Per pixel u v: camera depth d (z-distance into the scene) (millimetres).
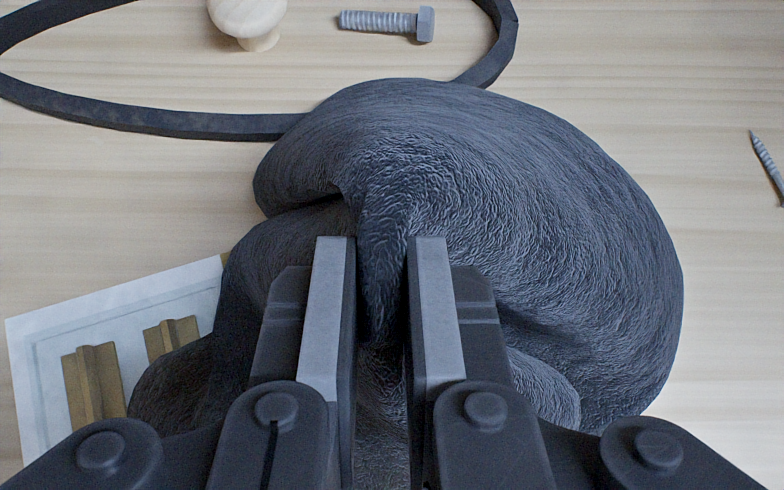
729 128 259
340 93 240
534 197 152
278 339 99
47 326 241
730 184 252
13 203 257
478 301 107
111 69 275
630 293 188
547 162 174
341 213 139
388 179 117
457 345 92
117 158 262
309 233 154
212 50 276
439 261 109
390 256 109
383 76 270
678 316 224
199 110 268
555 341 204
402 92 212
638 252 196
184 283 244
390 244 109
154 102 269
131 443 77
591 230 173
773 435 224
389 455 207
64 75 275
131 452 76
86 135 266
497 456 75
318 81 271
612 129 261
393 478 209
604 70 269
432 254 111
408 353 105
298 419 80
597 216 182
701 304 238
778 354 232
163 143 264
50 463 74
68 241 252
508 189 141
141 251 250
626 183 213
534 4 279
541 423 86
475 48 273
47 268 249
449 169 126
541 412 162
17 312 244
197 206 255
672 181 253
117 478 73
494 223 135
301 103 268
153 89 271
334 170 128
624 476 73
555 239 156
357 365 120
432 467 83
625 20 276
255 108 267
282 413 78
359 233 111
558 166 180
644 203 215
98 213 255
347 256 110
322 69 272
